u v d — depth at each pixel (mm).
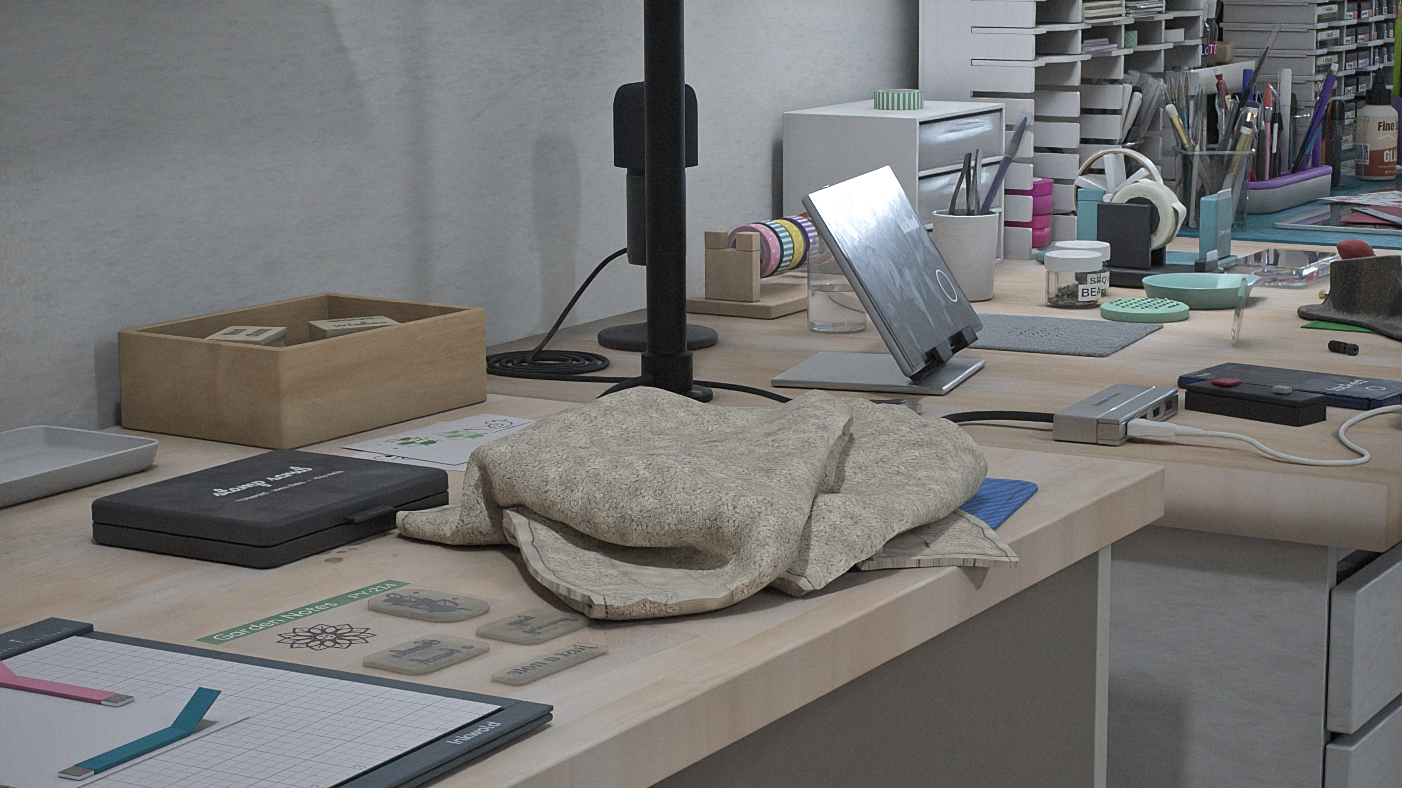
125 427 1653
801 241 2196
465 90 1963
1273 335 2035
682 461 1284
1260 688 1590
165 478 1512
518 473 1310
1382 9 3282
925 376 1838
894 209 1903
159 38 1684
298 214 1814
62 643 1144
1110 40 2604
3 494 1433
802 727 1657
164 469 1536
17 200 1592
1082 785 1565
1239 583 1586
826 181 2326
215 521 1315
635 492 1272
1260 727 1594
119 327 1676
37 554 1339
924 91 2484
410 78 1906
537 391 1826
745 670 1134
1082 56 2521
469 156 1974
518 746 1032
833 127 2314
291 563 1317
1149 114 2678
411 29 1902
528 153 2038
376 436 1626
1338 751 1574
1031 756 1579
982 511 1407
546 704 1056
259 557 1303
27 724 1030
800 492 1269
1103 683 1559
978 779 1600
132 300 1683
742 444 1337
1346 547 1537
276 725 1028
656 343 1779
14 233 1593
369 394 1638
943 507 1341
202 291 1738
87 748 1000
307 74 1809
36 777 968
